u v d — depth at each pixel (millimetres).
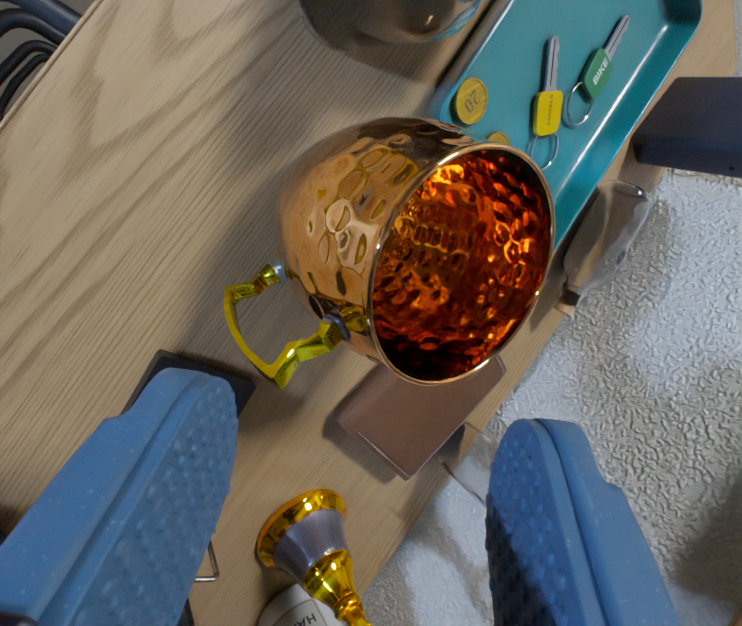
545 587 65
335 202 132
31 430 175
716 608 250
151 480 63
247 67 169
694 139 298
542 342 374
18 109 137
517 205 171
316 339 139
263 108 179
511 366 360
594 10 257
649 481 299
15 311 157
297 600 297
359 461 298
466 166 186
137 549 62
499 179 174
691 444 294
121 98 151
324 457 278
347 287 131
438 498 386
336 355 251
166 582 71
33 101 138
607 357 355
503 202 181
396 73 205
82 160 151
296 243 146
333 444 278
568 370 369
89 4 814
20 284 155
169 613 76
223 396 90
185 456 73
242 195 187
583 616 55
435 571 357
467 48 210
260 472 253
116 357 183
